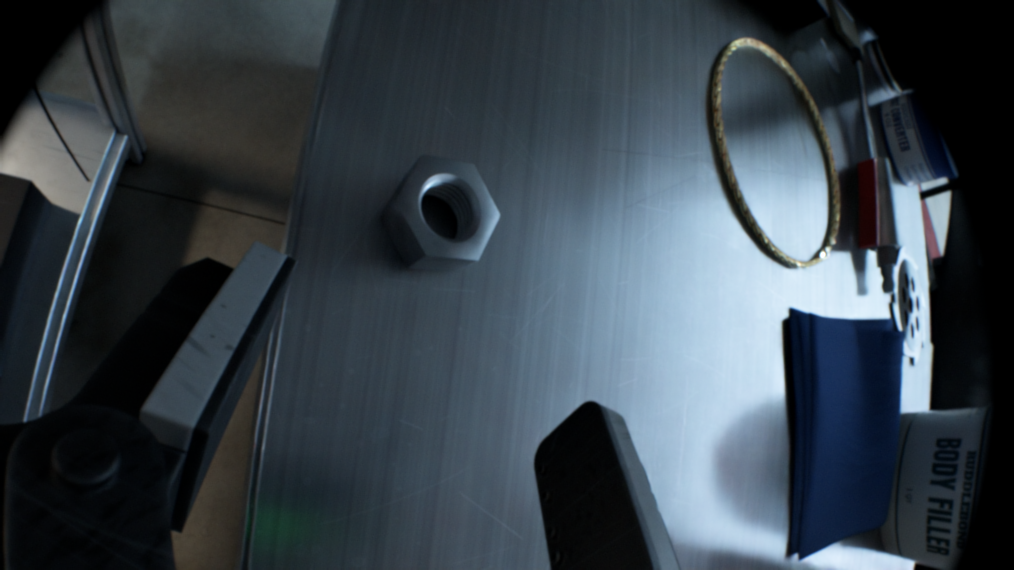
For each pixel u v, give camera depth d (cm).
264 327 5.8
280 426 12.6
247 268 6.0
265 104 91.2
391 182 14.3
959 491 26.3
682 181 21.0
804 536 24.9
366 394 13.8
